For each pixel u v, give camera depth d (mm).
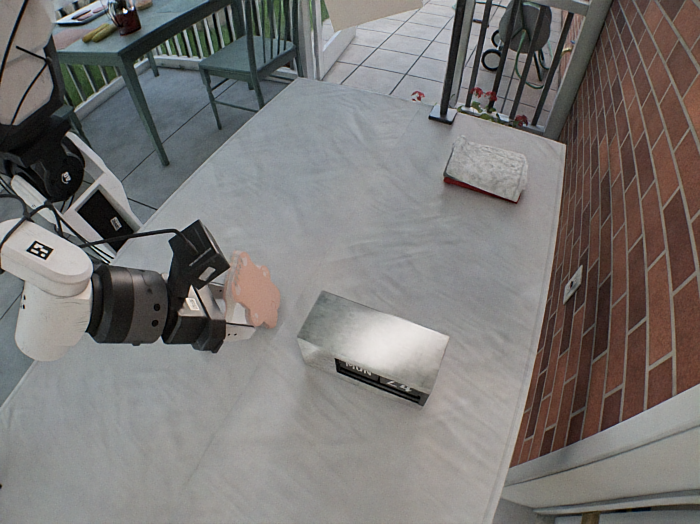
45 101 539
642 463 477
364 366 453
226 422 496
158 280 406
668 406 402
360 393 522
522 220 711
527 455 872
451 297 613
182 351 557
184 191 767
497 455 467
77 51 1482
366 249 671
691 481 461
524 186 717
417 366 446
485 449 473
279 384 530
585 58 1631
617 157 938
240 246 677
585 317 850
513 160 751
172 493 434
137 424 487
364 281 632
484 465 460
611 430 520
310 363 531
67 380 519
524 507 1055
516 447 981
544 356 1065
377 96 974
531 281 629
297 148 842
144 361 545
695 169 515
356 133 873
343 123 898
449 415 502
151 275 405
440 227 700
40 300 292
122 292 359
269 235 692
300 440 484
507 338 568
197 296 462
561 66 2709
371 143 850
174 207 740
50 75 530
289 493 443
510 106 2379
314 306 495
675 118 622
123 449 464
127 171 2032
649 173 702
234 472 456
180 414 500
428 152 831
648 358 512
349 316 486
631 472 520
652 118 740
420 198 745
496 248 671
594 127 1270
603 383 636
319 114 924
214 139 2173
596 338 744
